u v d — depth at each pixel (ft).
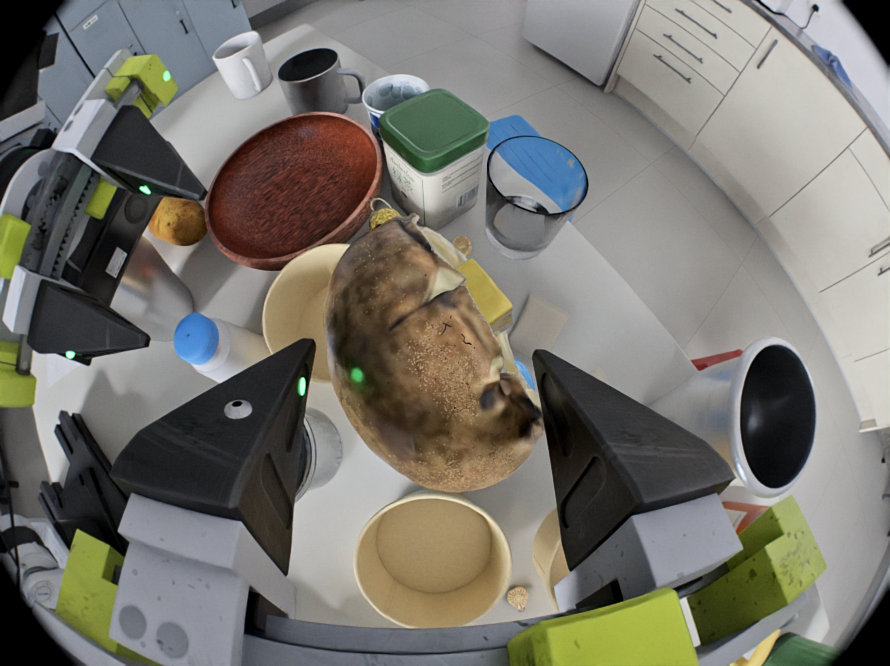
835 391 3.629
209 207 1.051
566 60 4.854
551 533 0.861
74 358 0.411
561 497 0.258
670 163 4.556
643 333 1.169
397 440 0.277
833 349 3.781
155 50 3.463
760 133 3.132
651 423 0.233
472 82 4.818
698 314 3.869
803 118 2.390
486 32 5.343
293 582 0.899
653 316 1.188
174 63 4.004
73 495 0.725
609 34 3.844
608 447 0.208
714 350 3.747
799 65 1.943
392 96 1.203
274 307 0.948
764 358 0.702
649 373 1.130
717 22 2.483
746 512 0.802
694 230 4.221
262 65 1.348
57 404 0.977
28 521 0.407
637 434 0.220
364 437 0.304
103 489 0.781
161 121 1.449
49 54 0.176
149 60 0.284
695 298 3.928
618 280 1.220
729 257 4.142
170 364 1.076
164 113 1.470
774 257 4.223
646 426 0.230
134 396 1.031
